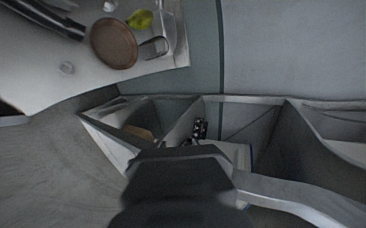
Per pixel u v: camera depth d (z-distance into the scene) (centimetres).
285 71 31.8
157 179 7.0
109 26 22.7
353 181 10.0
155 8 35.5
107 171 96.0
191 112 40.2
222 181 6.3
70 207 61.8
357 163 10.1
